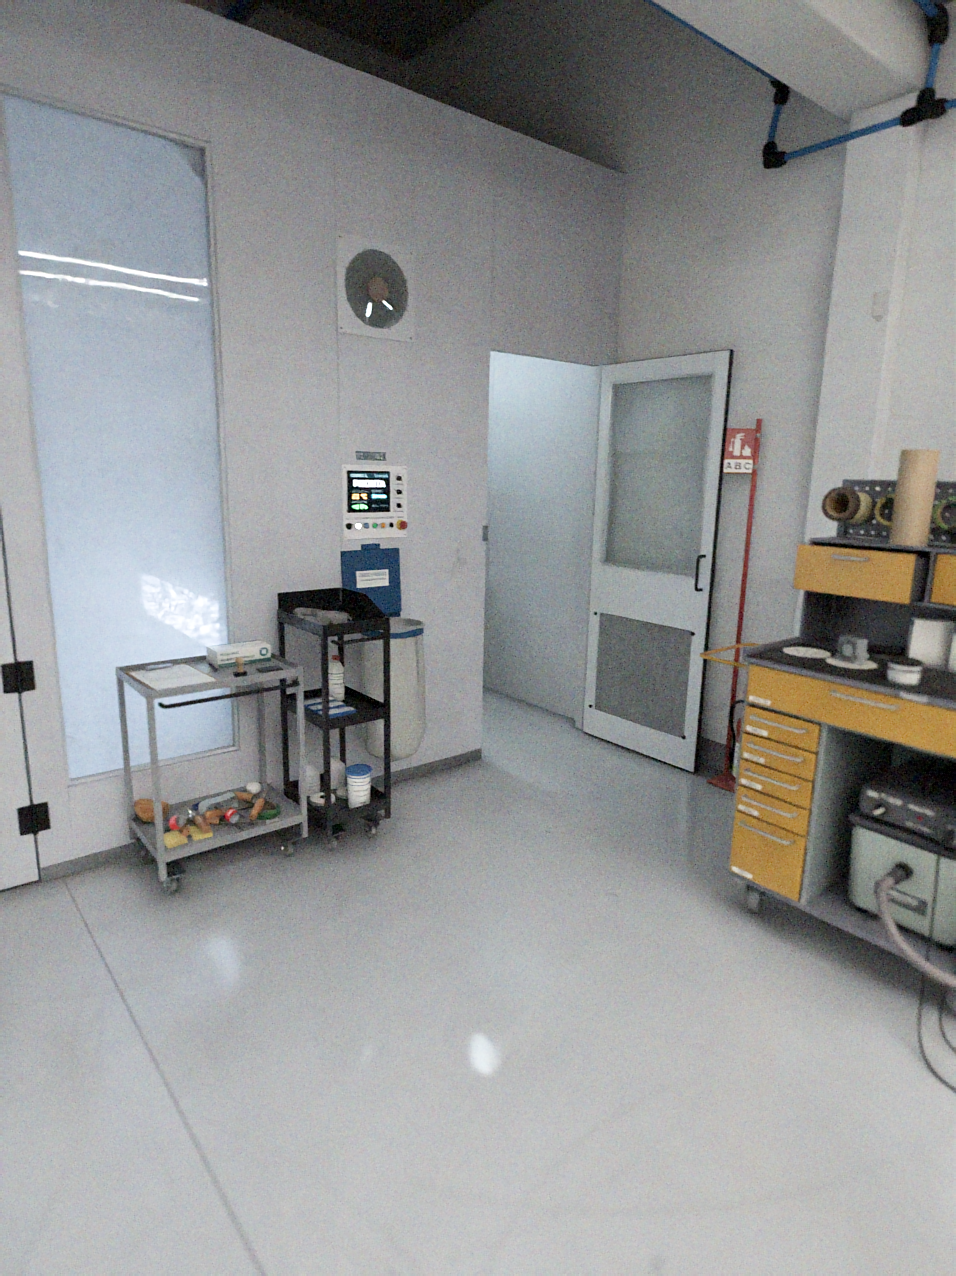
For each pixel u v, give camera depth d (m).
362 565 3.457
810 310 3.401
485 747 4.322
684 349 3.929
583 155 4.293
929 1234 1.584
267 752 3.341
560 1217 1.604
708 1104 1.900
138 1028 2.120
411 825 3.358
